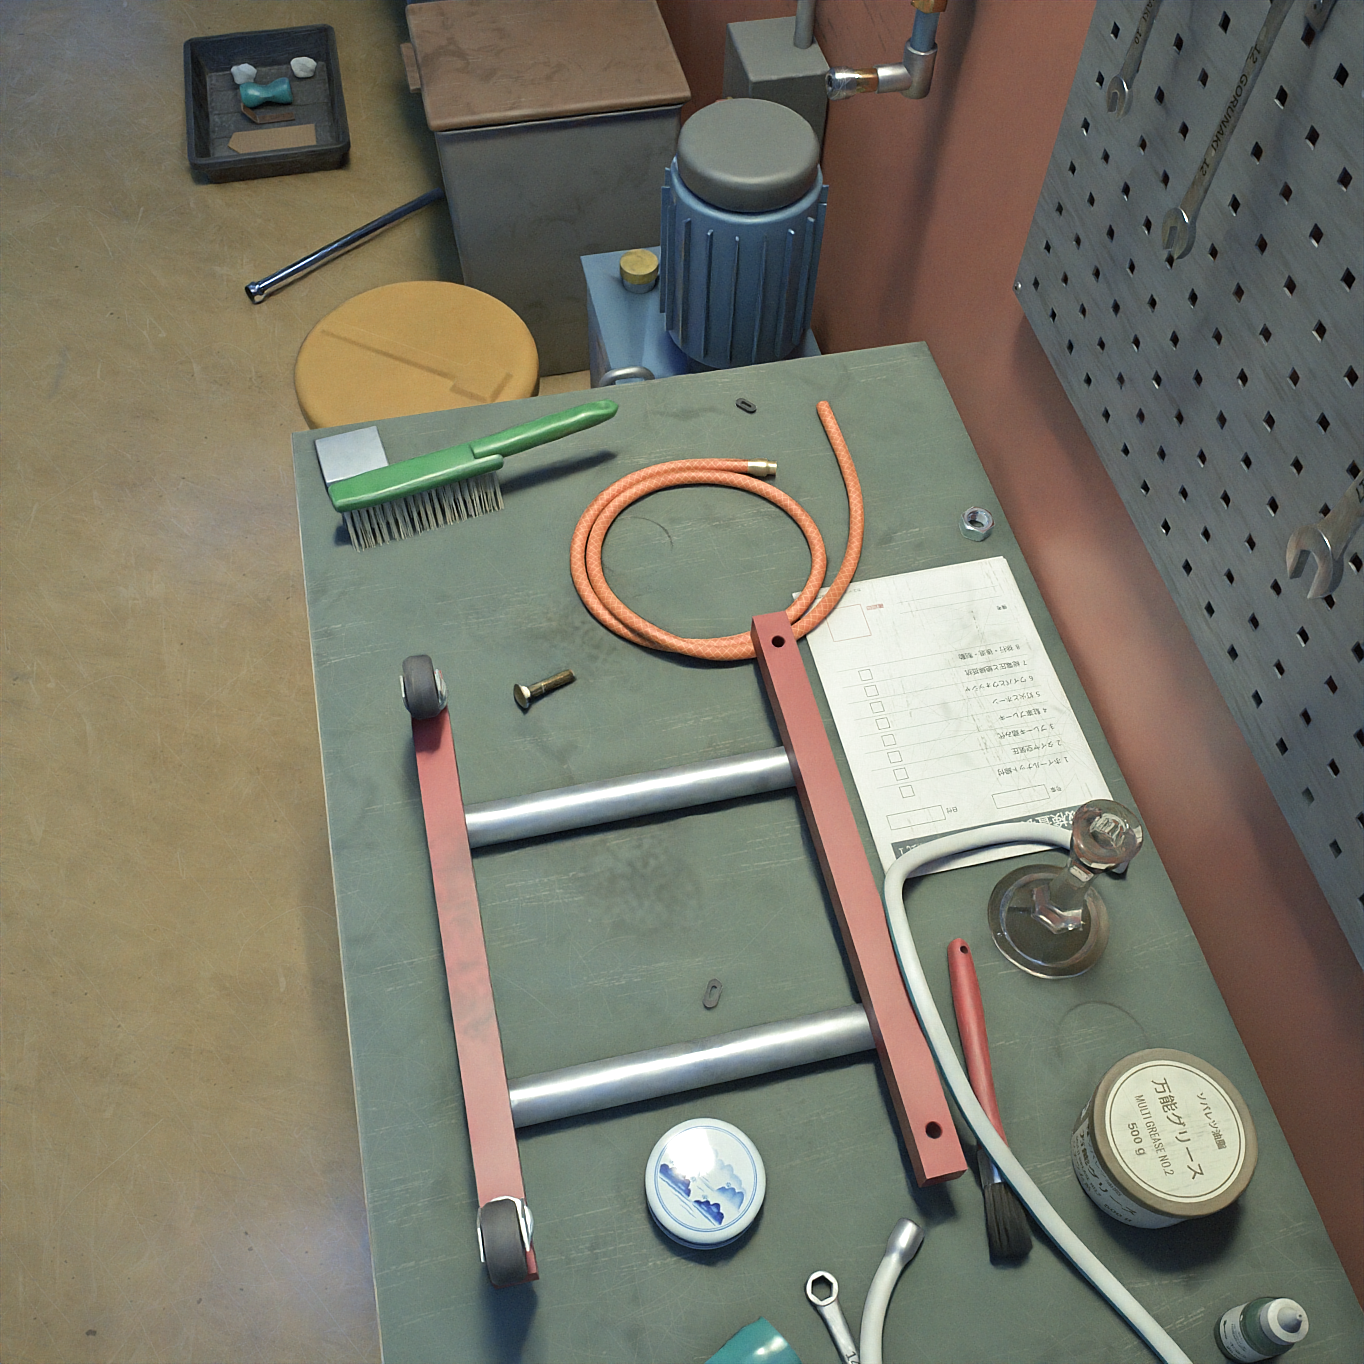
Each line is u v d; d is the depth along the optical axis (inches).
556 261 89.47
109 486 91.97
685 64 92.48
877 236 60.64
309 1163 68.45
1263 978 39.23
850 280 65.54
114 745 81.14
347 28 121.62
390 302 80.10
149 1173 67.93
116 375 97.58
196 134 108.75
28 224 106.16
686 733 46.37
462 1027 38.02
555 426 50.00
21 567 88.07
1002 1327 36.55
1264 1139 39.48
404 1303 36.44
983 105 47.42
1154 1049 37.57
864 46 57.95
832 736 46.47
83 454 93.45
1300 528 30.36
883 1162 38.83
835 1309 36.41
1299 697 33.93
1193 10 33.13
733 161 57.92
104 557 88.70
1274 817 37.21
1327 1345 36.51
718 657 47.33
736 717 46.77
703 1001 41.09
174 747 81.19
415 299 80.30
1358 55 27.77
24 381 97.02
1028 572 50.57
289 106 114.90
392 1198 37.89
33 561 88.36
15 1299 64.56
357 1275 65.68
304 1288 65.28
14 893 75.83
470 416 53.98
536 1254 37.22
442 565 49.93
